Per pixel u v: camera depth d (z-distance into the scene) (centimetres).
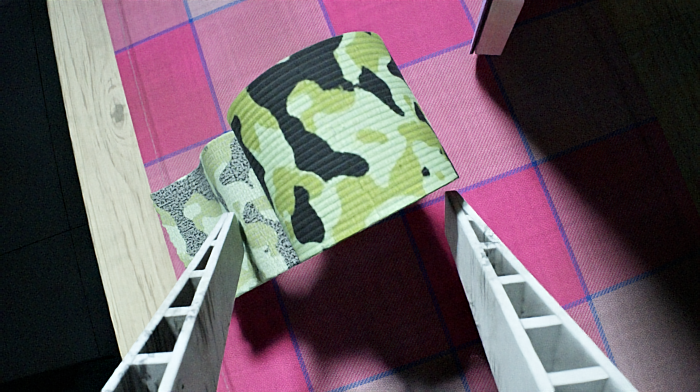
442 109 21.6
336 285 21.0
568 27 21.5
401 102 13.9
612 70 21.1
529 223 20.6
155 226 22.4
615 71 21.1
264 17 23.0
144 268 22.2
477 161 21.1
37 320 100.7
